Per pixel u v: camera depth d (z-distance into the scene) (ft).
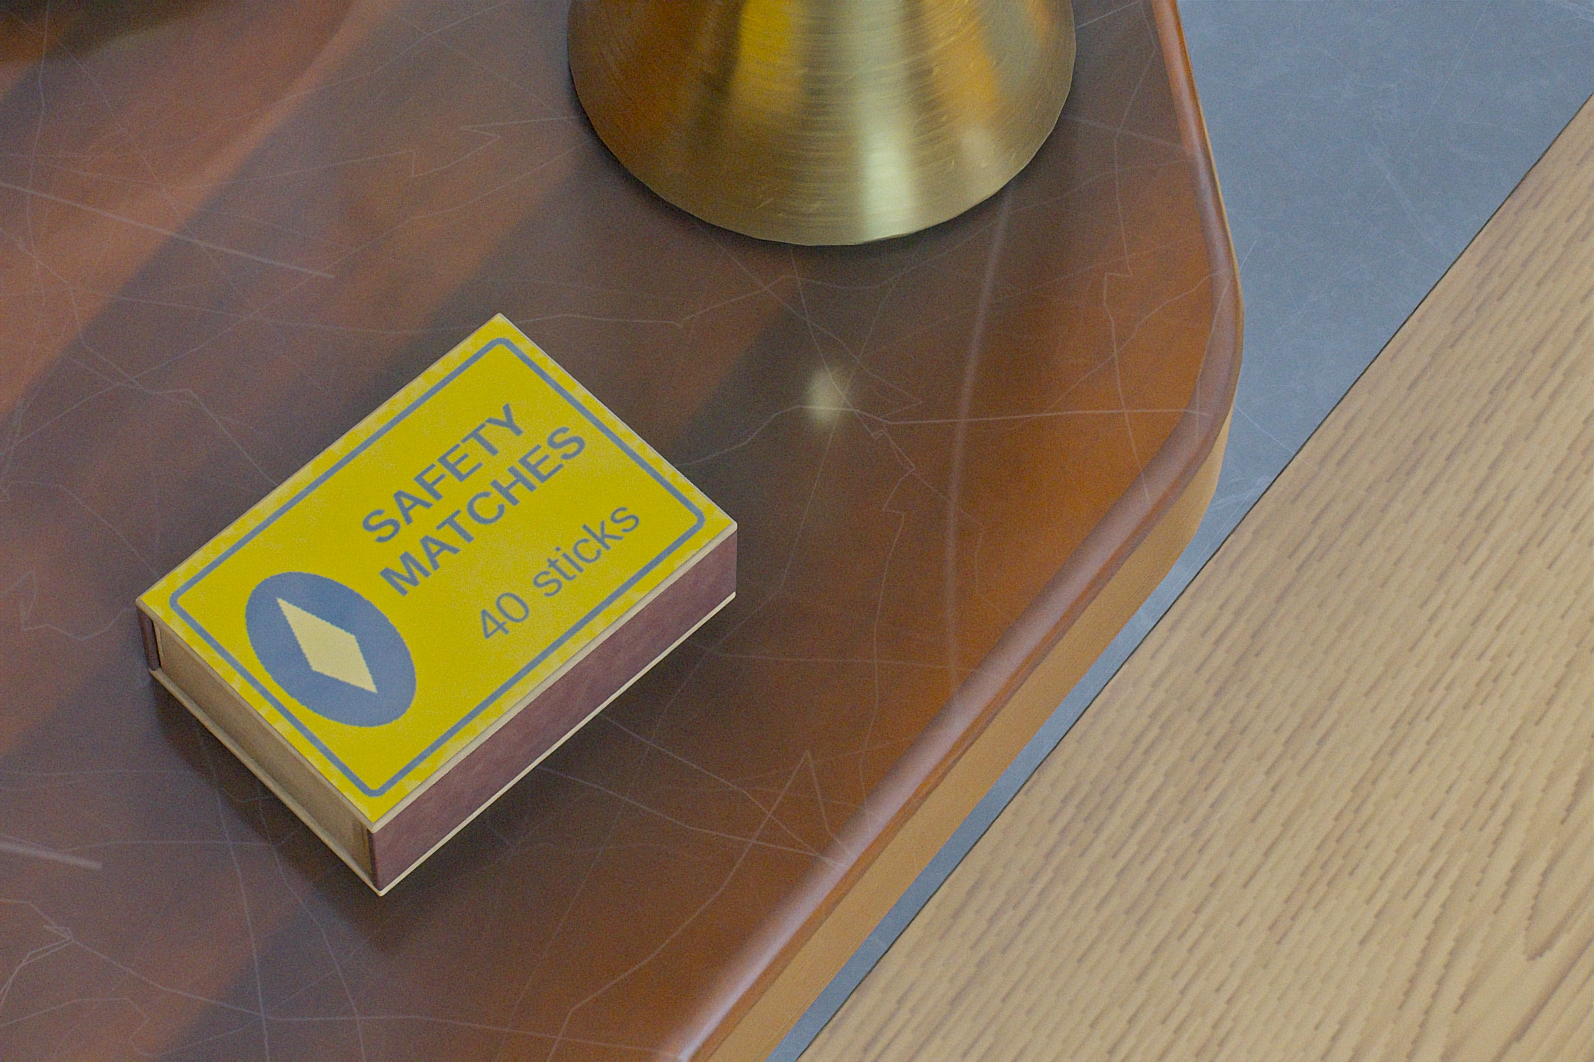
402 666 1.517
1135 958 5.120
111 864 1.530
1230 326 1.664
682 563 1.542
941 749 1.565
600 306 1.658
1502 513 5.453
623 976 1.512
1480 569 5.410
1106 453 1.629
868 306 1.661
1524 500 5.464
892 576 1.599
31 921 1.517
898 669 1.578
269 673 1.515
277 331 1.649
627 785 1.551
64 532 1.600
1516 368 5.568
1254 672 5.325
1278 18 5.851
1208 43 5.826
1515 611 5.379
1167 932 5.138
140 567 1.593
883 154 1.647
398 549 1.542
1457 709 5.305
